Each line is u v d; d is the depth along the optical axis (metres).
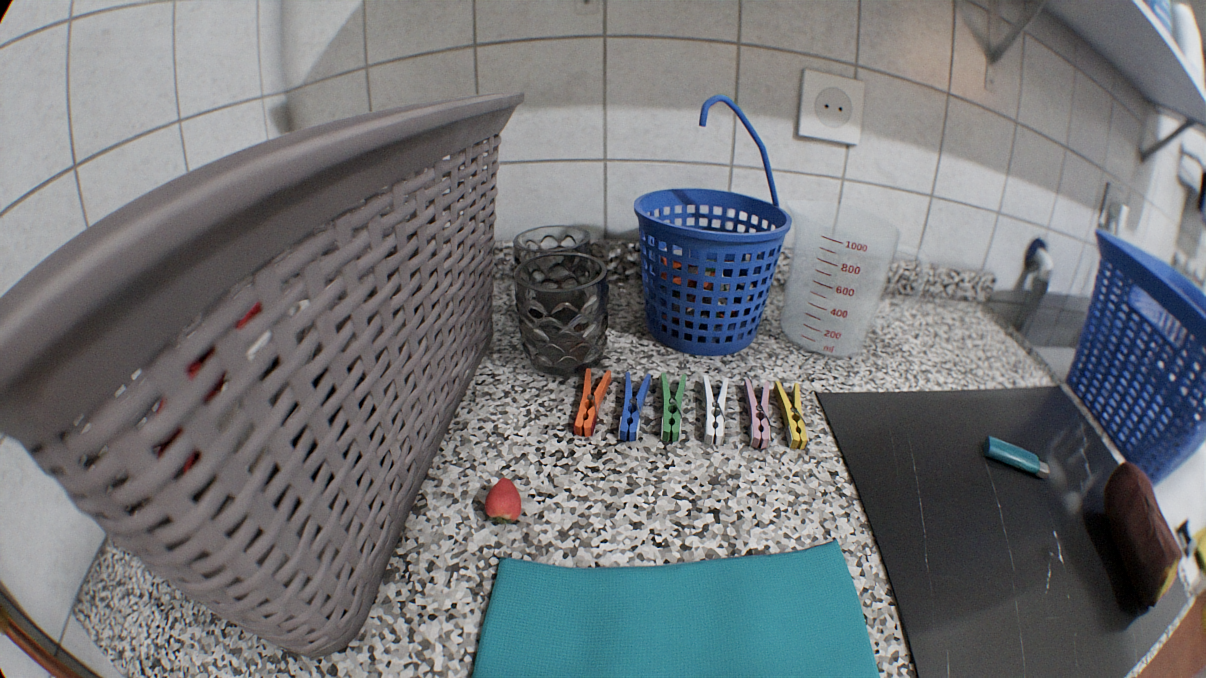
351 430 0.189
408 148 0.183
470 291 0.357
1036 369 0.402
